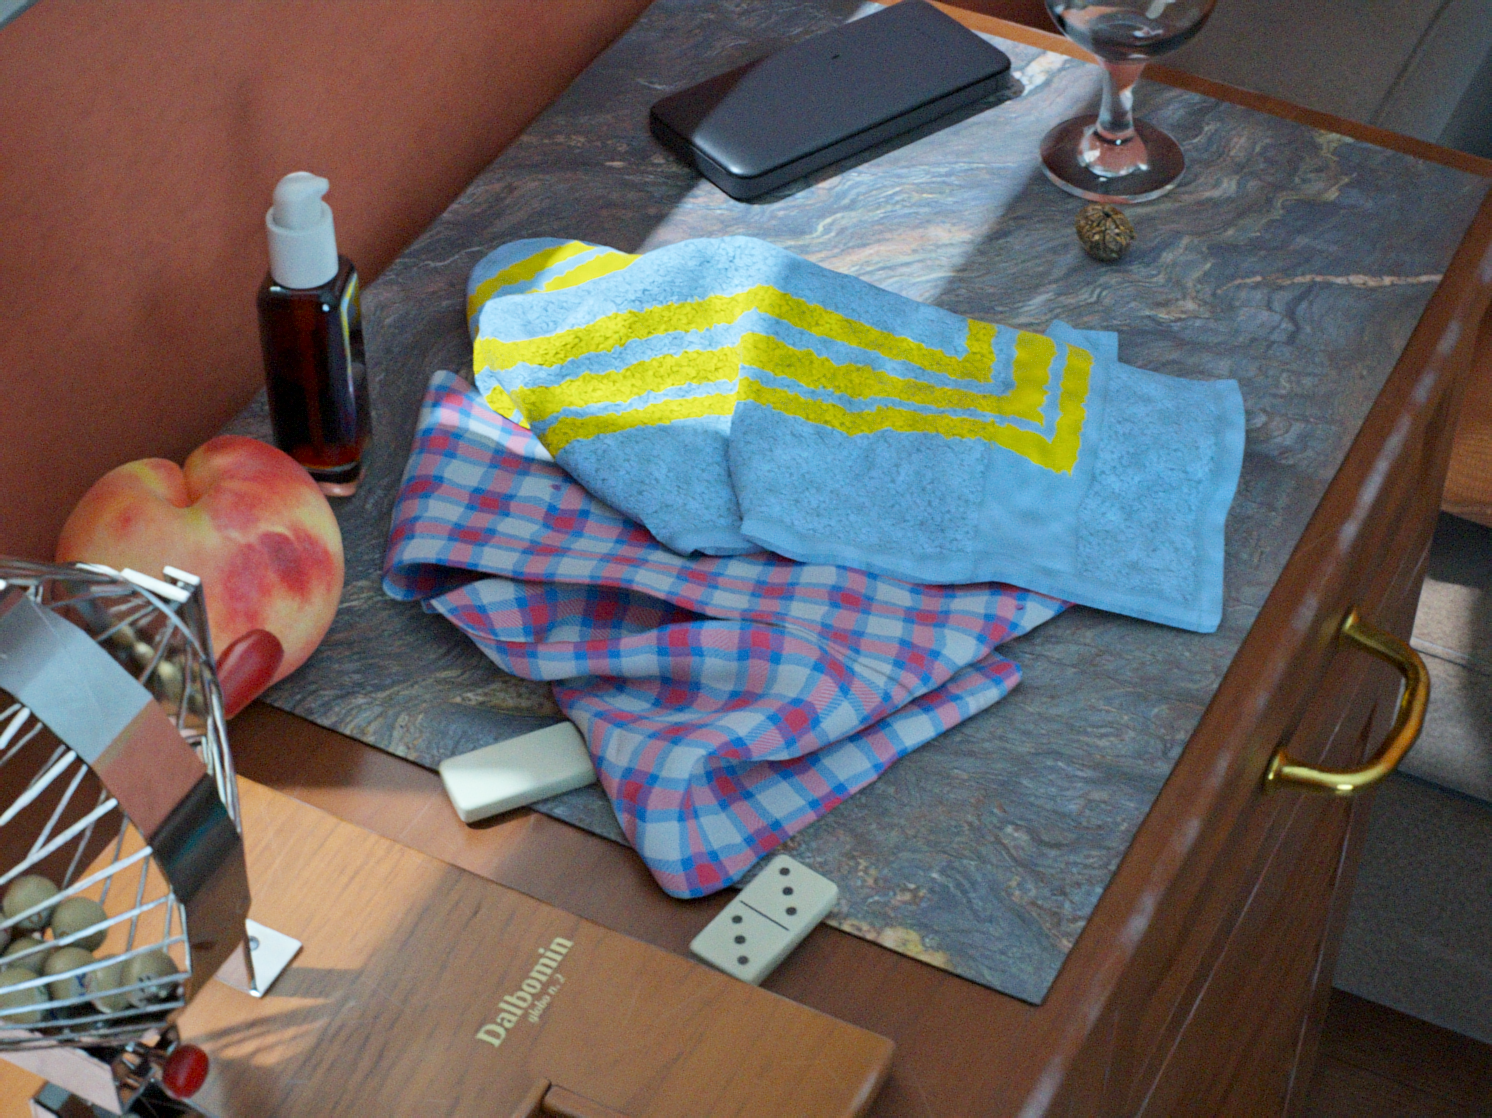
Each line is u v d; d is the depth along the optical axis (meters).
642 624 1.009
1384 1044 1.894
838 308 1.076
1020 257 1.174
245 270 1.118
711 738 0.927
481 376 1.086
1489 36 1.779
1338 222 1.195
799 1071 0.858
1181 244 1.182
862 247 1.177
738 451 1.041
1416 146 1.240
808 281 1.075
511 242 1.178
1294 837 1.252
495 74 1.252
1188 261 1.173
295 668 0.976
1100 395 1.064
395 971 0.884
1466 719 1.580
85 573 0.742
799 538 1.025
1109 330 1.140
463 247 1.175
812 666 0.950
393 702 0.987
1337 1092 1.865
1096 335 1.129
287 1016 0.870
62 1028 0.760
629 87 1.261
